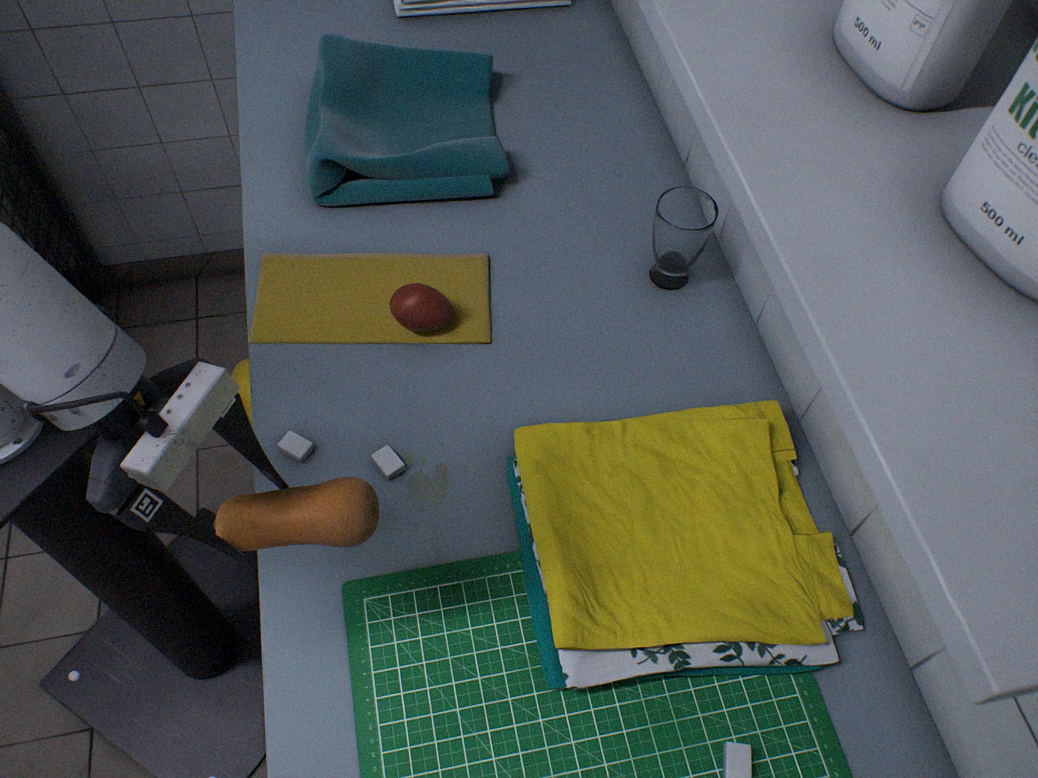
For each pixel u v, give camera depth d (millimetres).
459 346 1058
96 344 541
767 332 1062
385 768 788
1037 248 411
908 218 462
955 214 450
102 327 549
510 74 1354
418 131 1256
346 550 907
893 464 377
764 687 839
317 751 797
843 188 473
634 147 1269
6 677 1699
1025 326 423
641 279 1128
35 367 519
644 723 817
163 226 2112
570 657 820
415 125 1261
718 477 933
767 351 1070
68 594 1795
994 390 401
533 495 901
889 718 829
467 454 975
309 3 1441
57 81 1736
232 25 1710
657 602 857
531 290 1112
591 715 820
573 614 822
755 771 797
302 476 953
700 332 1082
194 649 1551
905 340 416
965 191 440
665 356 1060
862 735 820
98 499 580
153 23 1674
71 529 1091
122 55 1717
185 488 1937
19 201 1964
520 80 1347
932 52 476
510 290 1110
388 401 1011
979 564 353
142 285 2257
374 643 851
